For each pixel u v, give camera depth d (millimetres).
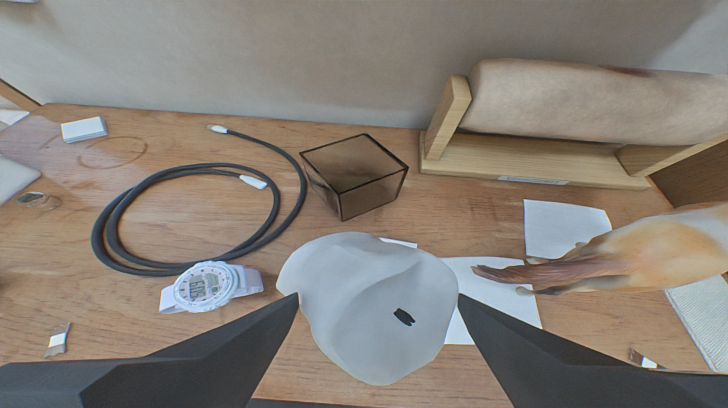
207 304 163
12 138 327
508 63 211
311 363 192
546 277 155
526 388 69
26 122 348
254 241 249
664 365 202
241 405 75
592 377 50
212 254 242
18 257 233
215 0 236
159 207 272
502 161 321
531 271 163
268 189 294
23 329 198
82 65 316
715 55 252
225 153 327
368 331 95
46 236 246
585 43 250
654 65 266
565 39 248
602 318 222
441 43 260
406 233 266
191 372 57
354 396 181
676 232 134
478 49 263
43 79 342
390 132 368
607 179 309
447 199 296
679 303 230
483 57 271
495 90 210
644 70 213
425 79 301
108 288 219
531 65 209
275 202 273
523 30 242
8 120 1567
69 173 296
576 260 152
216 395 65
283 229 256
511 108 219
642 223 146
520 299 228
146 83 336
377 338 96
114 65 313
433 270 105
